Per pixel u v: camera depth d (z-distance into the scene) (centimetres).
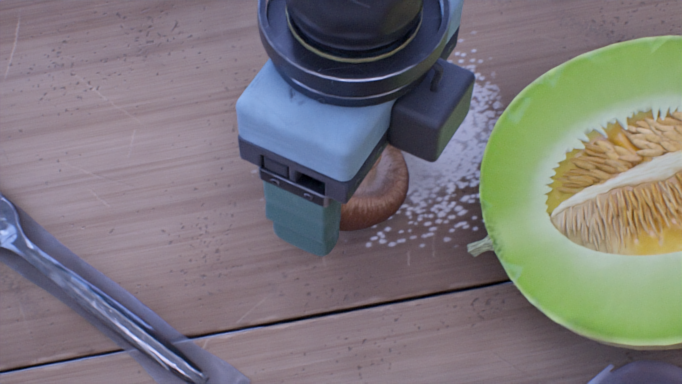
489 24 75.0
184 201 74.1
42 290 73.6
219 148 74.5
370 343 72.7
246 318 73.1
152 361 72.9
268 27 57.1
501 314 72.7
